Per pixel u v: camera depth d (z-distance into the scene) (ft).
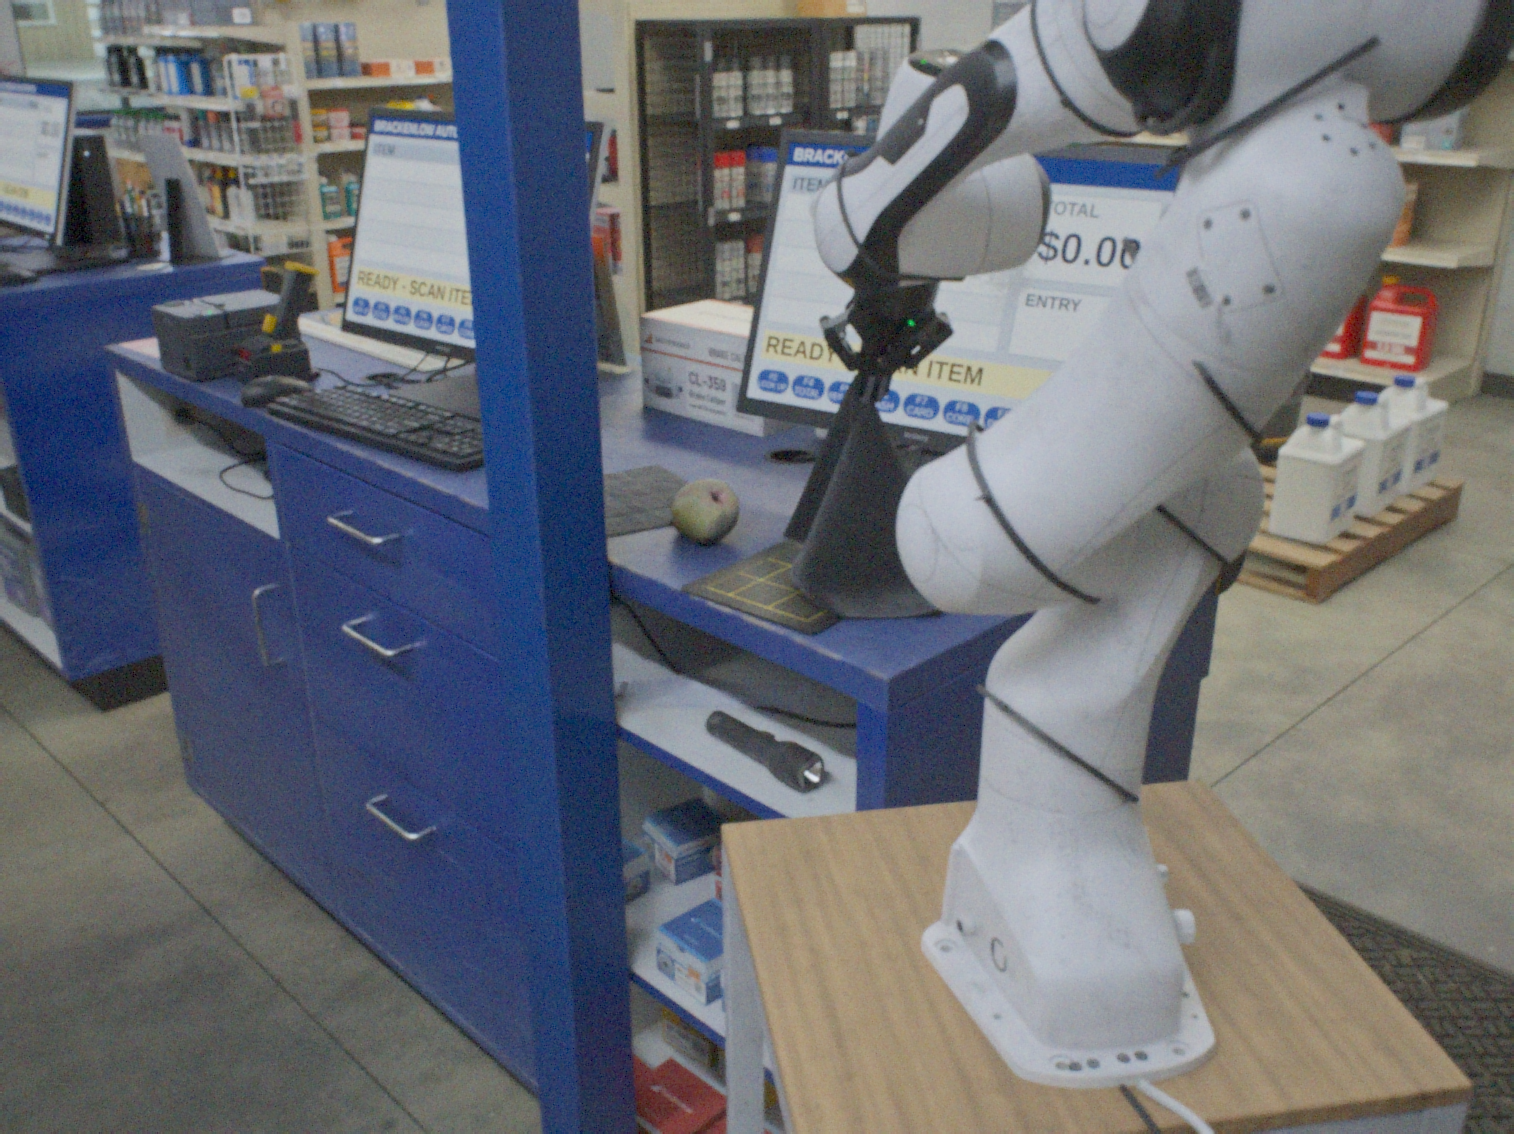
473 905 6.471
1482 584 13.026
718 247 16.944
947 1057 2.963
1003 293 4.954
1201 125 2.225
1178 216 2.287
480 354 4.552
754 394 5.543
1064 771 2.965
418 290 6.647
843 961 3.262
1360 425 13.385
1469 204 18.711
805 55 18.479
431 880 6.737
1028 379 4.908
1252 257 2.178
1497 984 7.717
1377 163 2.128
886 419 5.221
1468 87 2.239
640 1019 6.806
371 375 7.341
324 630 6.846
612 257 18.458
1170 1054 2.933
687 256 17.981
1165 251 2.309
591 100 17.213
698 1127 6.040
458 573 5.708
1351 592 12.870
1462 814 9.364
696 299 16.971
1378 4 2.099
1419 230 19.040
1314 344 2.297
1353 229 2.119
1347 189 2.101
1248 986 3.170
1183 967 2.964
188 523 7.802
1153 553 2.807
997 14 21.639
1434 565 13.468
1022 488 2.635
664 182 17.298
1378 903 8.450
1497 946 8.060
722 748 4.970
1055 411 2.609
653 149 16.810
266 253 24.349
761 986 3.187
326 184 24.422
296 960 8.011
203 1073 7.168
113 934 8.246
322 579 6.698
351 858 7.407
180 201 10.414
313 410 6.447
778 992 3.161
